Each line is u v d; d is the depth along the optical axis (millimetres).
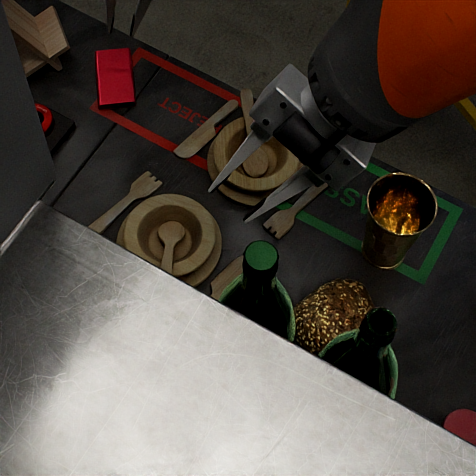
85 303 493
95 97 1169
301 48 2358
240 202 1086
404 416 467
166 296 496
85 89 1175
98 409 465
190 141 1131
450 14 560
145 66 1195
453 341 1018
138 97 1171
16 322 487
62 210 1087
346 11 647
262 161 1102
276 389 472
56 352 479
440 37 571
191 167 1121
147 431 460
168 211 1059
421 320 1029
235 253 1065
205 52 2343
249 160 1100
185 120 1155
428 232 1085
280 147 1110
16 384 470
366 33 614
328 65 654
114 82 1166
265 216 1090
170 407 466
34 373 473
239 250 1067
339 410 468
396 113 645
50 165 514
